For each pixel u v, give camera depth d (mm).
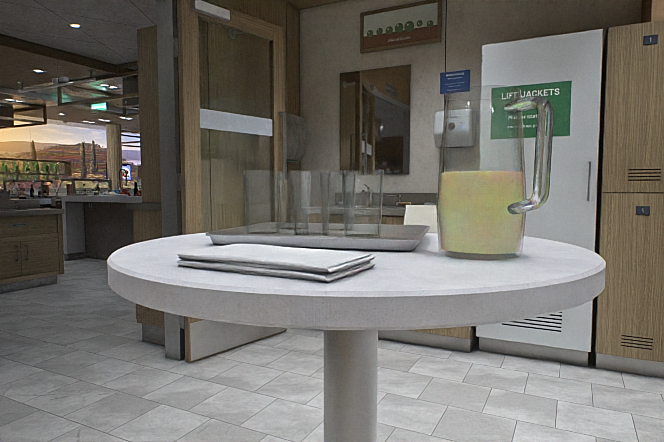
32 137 10906
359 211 3089
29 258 4742
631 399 2256
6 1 3935
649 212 2436
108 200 6163
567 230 2617
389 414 2108
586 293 502
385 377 2522
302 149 3696
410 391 2347
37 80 6316
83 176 12068
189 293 451
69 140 11705
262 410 2147
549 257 614
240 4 3172
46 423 2030
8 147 10452
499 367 2662
